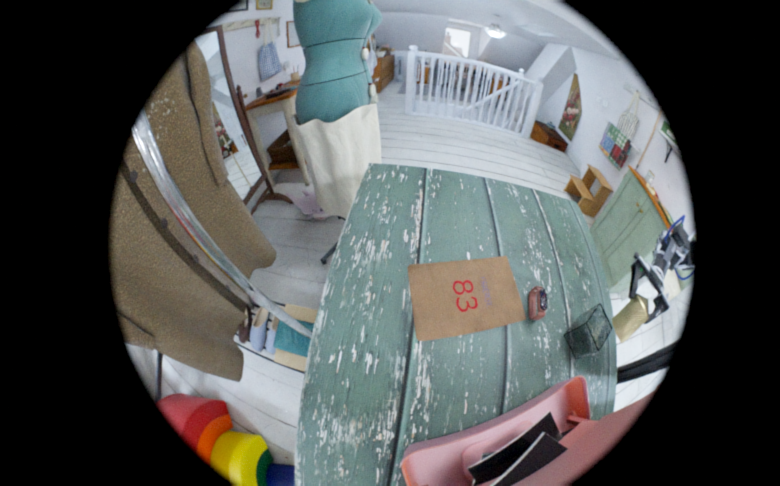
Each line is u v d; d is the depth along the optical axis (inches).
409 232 18.27
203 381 25.36
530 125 89.21
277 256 48.37
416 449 6.99
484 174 70.04
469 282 15.73
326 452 7.90
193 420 10.78
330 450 8.06
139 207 5.02
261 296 13.20
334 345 12.76
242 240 21.49
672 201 17.11
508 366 11.94
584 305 14.21
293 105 41.24
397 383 11.52
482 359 12.40
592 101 47.38
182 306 11.59
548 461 3.66
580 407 7.20
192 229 6.42
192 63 4.31
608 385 8.73
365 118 28.08
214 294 16.02
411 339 13.30
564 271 16.39
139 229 5.50
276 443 21.94
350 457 7.90
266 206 58.40
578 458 2.23
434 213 19.62
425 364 12.31
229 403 24.61
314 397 10.43
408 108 96.23
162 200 7.73
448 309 14.51
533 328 13.47
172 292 10.27
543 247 17.93
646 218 25.67
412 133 85.26
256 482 8.70
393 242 17.64
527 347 12.64
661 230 19.36
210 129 10.98
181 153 9.17
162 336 6.86
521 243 18.08
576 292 15.06
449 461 7.77
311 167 28.71
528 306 14.56
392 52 131.39
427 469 7.42
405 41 117.05
